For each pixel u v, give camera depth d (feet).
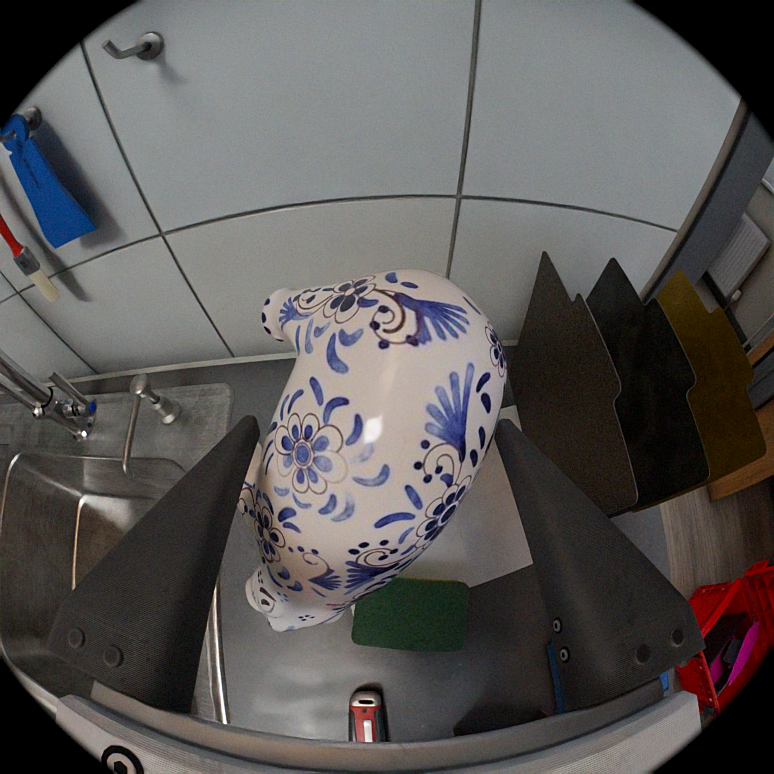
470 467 0.305
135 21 0.248
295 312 0.354
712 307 5.516
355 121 0.591
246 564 0.981
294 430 0.294
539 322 0.861
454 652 0.841
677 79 0.352
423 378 0.264
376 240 0.903
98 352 1.189
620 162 0.625
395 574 0.341
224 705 0.721
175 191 0.670
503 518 1.038
